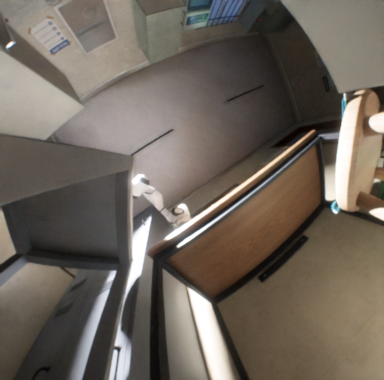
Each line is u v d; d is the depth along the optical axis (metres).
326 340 0.242
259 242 0.565
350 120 0.140
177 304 0.545
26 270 0.504
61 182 0.077
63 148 0.075
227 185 1.797
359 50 0.330
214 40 1.671
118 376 0.163
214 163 2.323
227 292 0.571
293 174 0.523
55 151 0.068
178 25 0.896
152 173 2.050
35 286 0.501
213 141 2.213
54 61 0.711
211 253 0.490
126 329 0.275
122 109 1.670
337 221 0.555
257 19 1.248
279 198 0.530
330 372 0.166
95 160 0.127
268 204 0.516
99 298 0.446
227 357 0.348
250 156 2.333
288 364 0.245
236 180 1.775
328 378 0.157
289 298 0.429
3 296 0.317
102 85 1.421
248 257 0.570
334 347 0.213
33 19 0.339
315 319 0.313
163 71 1.678
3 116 0.483
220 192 1.728
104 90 1.514
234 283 0.595
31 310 0.401
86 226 0.312
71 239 0.305
